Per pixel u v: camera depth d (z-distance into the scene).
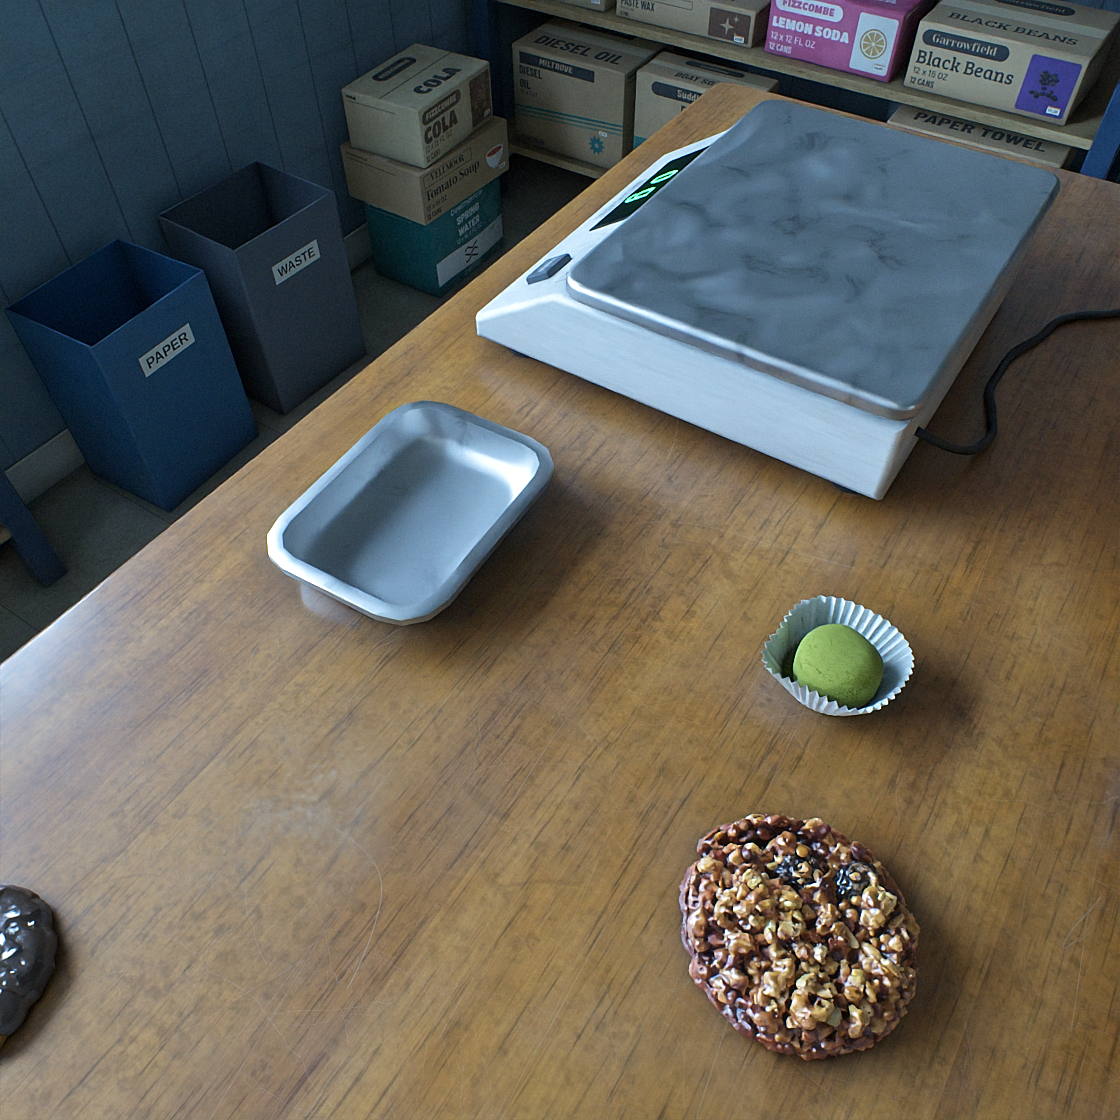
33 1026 0.416
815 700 0.500
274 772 0.494
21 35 1.523
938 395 0.622
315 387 2.089
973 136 1.892
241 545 0.595
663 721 0.511
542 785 0.488
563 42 2.316
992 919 0.442
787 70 1.960
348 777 0.492
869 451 0.571
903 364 0.550
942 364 0.551
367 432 0.660
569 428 0.661
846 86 1.915
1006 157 0.897
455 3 2.325
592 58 2.256
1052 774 0.489
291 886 0.455
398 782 0.489
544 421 0.666
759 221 0.650
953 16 1.798
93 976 0.430
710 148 0.716
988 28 1.761
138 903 0.451
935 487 0.621
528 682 0.528
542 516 0.608
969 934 0.437
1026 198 0.666
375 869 0.460
